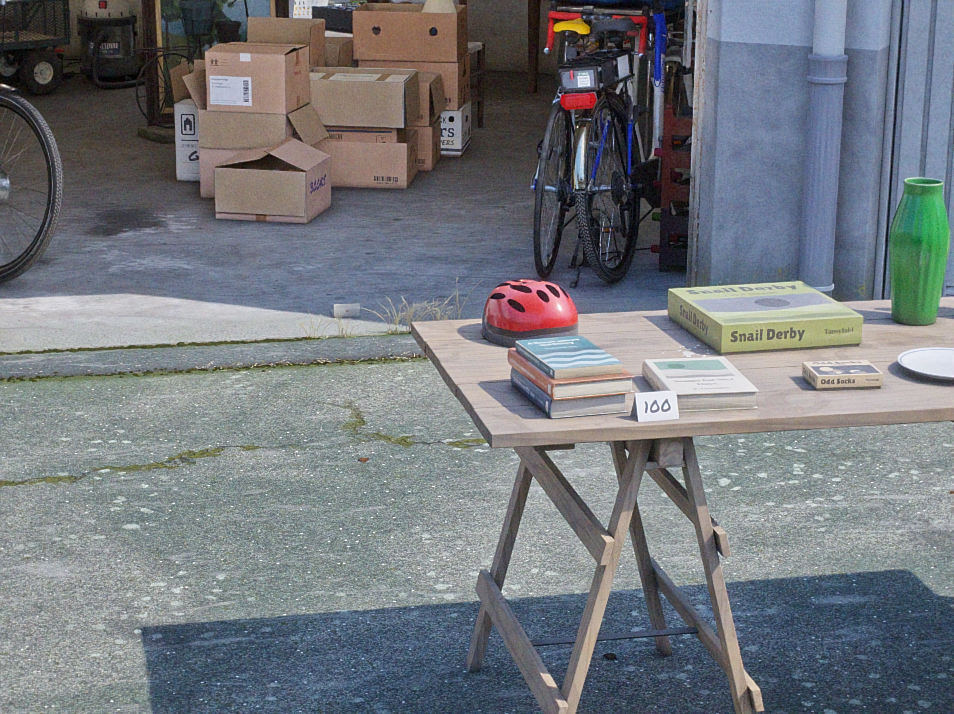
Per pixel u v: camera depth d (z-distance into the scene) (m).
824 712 4.093
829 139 6.662
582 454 5.642
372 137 9.288
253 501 5.252
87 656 4.319
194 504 5.223
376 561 4.855
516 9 12.917
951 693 4.185
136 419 5.908
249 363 6.499
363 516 5.152
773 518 5.169
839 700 4.147
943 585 4.748
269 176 8.497
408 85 9.226
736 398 3.566
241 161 8.526
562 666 4.292
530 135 10.701
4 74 12.139
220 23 10.513
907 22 6.774
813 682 4.229
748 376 3.772
